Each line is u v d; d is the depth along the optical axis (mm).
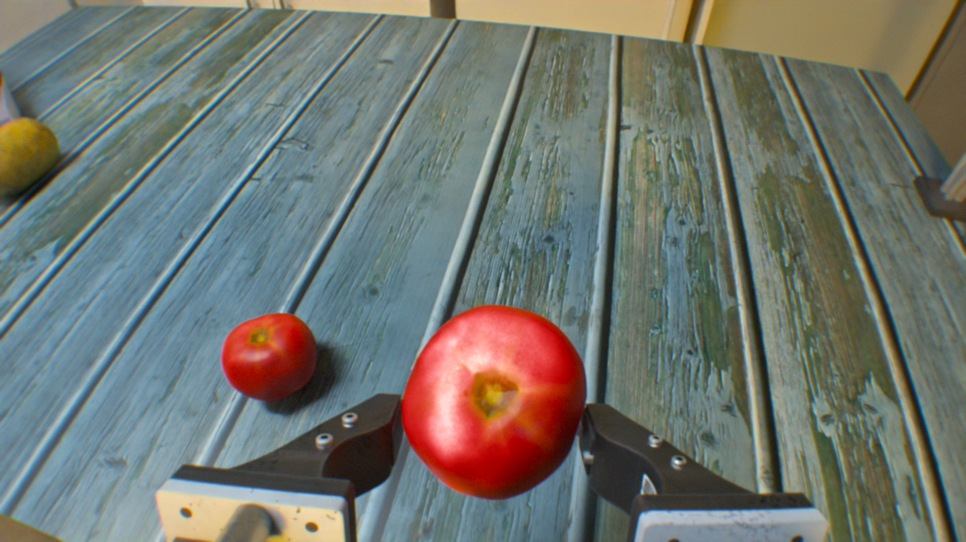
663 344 400
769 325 411
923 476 321
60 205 512
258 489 108
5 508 303
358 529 308
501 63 706
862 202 515
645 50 739
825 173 548
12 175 490
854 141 592
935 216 499
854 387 370
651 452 148
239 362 328
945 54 998
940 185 519
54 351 390
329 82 674
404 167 549
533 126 601
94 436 342
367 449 154
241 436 347
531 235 480
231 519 100
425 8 1053
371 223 491
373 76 683
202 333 405
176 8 874
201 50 750
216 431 349
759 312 420
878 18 959
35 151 511
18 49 793
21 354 386
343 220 494
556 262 458
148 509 310
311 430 151
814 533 104
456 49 736
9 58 771
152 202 514
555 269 452
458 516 314
